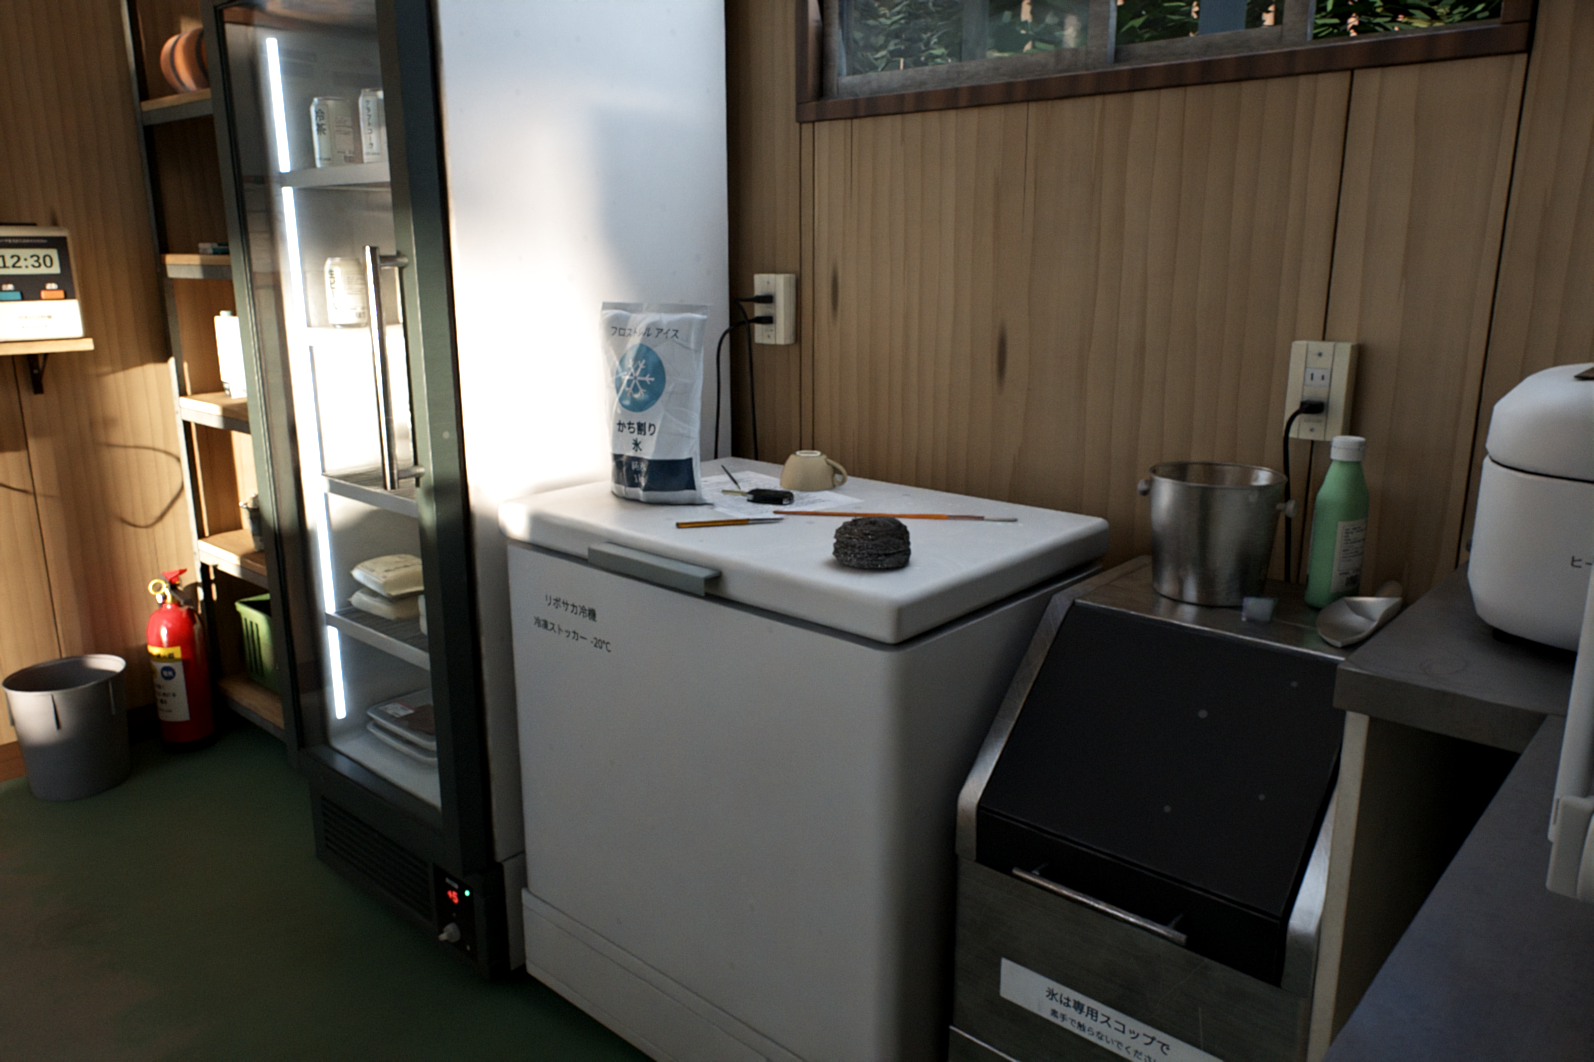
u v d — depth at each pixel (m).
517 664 1.768
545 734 1.750
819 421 2.042
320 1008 1.899
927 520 1.587
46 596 2.716
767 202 2.033
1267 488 1.326
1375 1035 0.482
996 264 1.748
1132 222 1.594
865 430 1.976
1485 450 1.356
